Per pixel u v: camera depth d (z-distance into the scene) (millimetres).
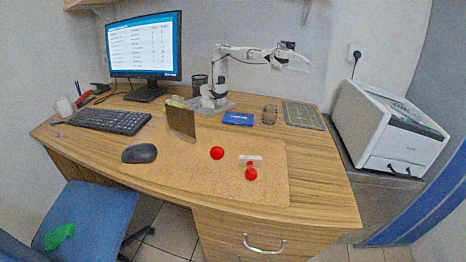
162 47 624
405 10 416
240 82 863
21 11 275
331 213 331
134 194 655
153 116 633
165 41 607
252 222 373
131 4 686
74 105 718
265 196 367
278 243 424
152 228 906
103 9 709
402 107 498
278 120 659
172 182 381
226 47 492
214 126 595
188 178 396
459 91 289
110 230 494
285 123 643
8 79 339
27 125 497
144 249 825
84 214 519
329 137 585
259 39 715
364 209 584
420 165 419
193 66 861
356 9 513
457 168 341
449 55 311
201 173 412
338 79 729
